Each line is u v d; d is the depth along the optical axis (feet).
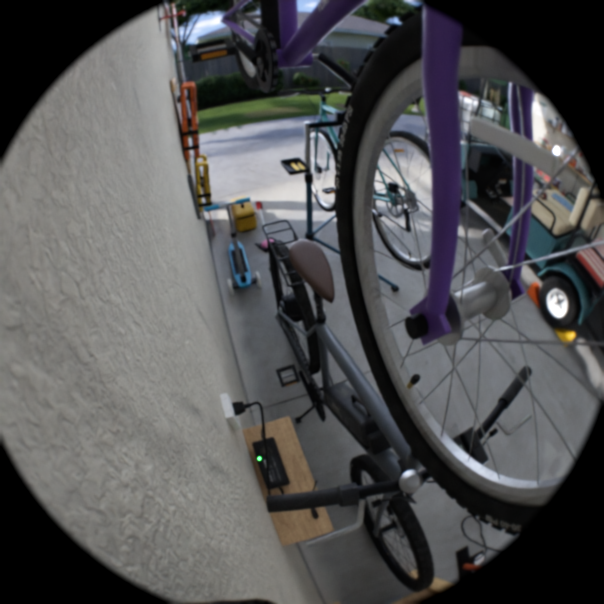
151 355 1.043
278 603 0.966
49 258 0.460
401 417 1.246
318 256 3.099
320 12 0.706
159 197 1.938
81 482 0.339
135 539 0.391
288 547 2.526
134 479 0.542
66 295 0.518
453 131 0.406
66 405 0.404
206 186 6.008
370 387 2.441
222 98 23.019
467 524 3.237
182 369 1.464
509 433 1.446
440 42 0.291
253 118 17.623
